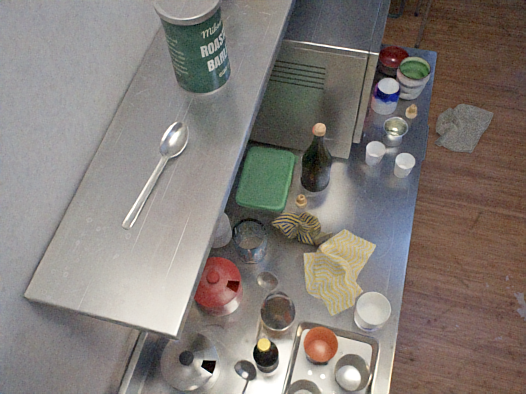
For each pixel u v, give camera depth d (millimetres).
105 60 707
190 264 634
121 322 604
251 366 1062
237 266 1218
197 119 745
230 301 1083
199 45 679
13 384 654
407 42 2699
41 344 701
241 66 792
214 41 688
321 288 1161
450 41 2687
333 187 1311
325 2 1070
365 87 1084
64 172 666
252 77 779
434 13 2794
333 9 1058
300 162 1353
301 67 1080
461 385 1856
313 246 1233
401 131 1347
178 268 632
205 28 660
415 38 2710
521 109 2447
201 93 762
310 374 1089
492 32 2703
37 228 633
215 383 1090
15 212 584
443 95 2513
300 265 1211
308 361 1102
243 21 840
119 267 637
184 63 710
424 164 2324
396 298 1160
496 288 2025
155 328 597
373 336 1121
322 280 1180
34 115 580
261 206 1195
